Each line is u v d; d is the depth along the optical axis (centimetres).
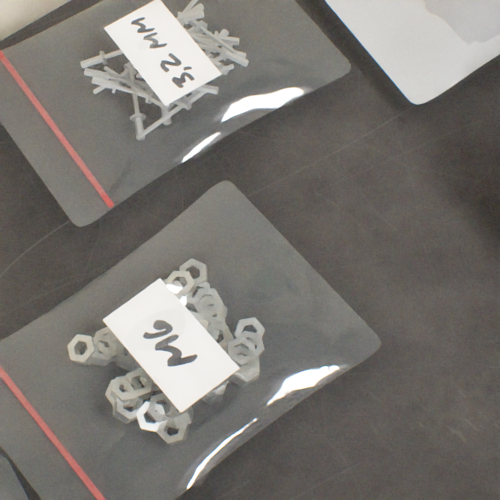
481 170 53.9
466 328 50.8
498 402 49.4
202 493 48.3
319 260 52.4
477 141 54.6
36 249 53.2
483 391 49.6
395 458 48.6
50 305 52.0
